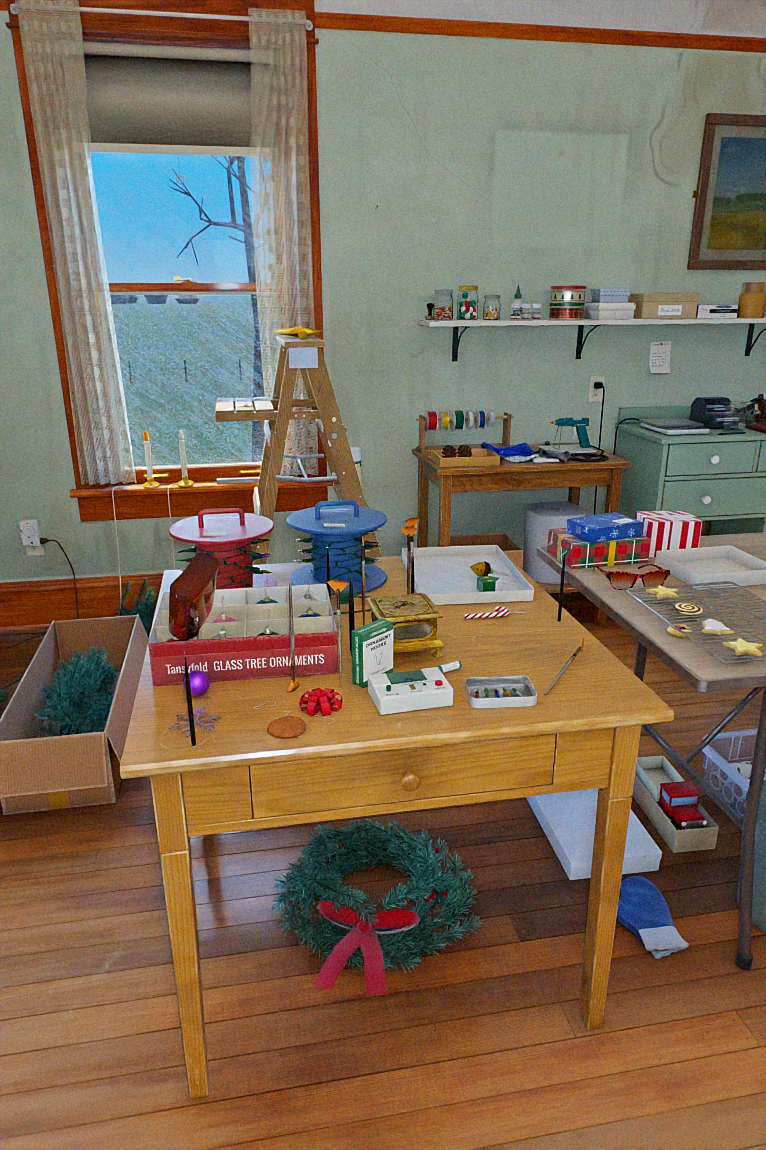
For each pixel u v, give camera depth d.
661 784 2.085
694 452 3.199
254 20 2.720
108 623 2.889
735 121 3.173
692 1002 1.583
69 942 1.734
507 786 1.294
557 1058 1.468
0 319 2.957
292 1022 1.542
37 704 2.556
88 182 2.813
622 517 1.914
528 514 3.631
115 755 2.249
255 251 2.997
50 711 2.556
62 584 3.331
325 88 2.892
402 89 2.939
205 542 1.622
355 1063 1.459
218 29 2.752
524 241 3.209
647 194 3.234
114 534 3.313
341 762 1.219
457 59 2.938
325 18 2.803
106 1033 1.520
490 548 2.002
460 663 1.394
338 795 1.239
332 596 1.685
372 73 2.903
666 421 3.331
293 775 1.212
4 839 2.062
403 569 1.904
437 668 1.330
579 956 1.693
